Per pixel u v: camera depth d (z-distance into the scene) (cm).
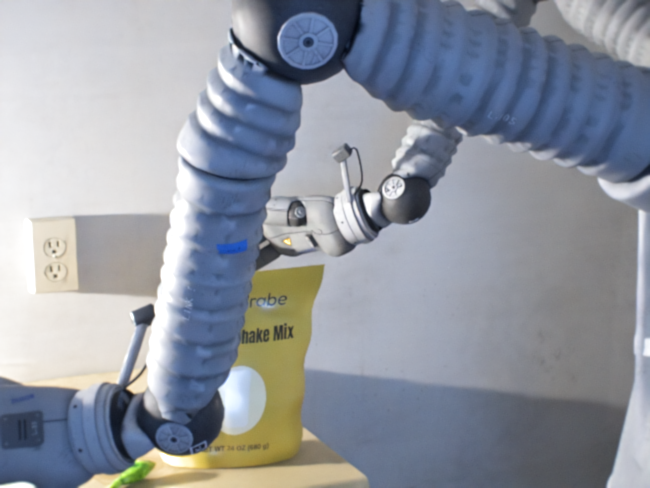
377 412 231.0
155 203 209.6
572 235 240.7
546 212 237.8
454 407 236.9
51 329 206.4
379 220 192.7
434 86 102.7
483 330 236.6
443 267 231.4
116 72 203.9
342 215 191.5
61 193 203.6
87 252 206.6
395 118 223.3
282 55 98.8
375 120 221.9
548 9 231.3
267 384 163.5
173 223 110.2
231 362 117.5
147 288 211.3
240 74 101.5
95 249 207.0
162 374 116.7
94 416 120.3
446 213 230.0
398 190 188.7
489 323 236.9
